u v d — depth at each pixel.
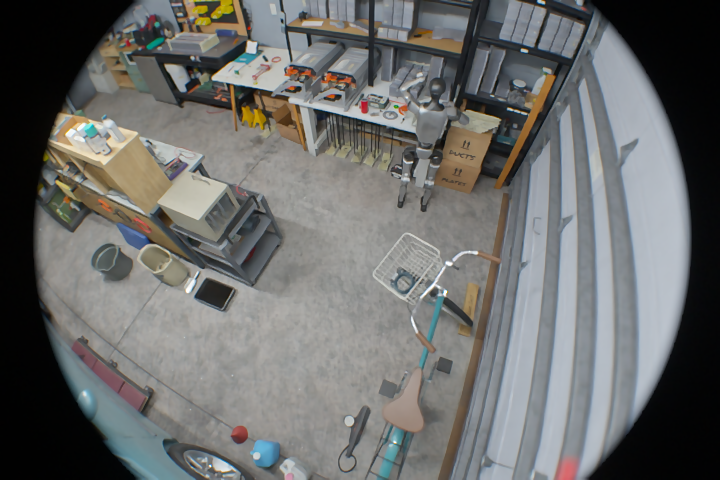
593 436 0.734
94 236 2.754
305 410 1.950
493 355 1.874
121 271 2.431
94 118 3.997
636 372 0.674
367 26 2.454
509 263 2.248
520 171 2.775
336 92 2.439
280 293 2.424
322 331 2.252
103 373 1.936
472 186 2.900
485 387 1.775
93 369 1.944
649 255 0.772
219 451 1.790
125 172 1.549
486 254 1.376
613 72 1.290
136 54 3.354
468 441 1.611
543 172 2.159
